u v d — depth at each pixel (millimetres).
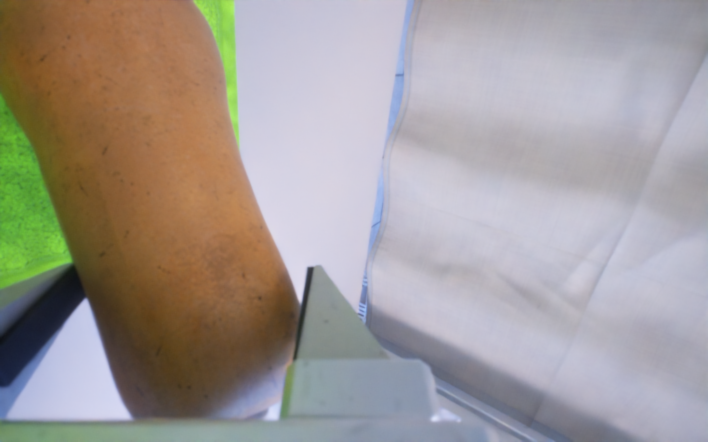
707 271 300
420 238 446
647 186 307
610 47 294
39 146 90
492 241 399
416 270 444
